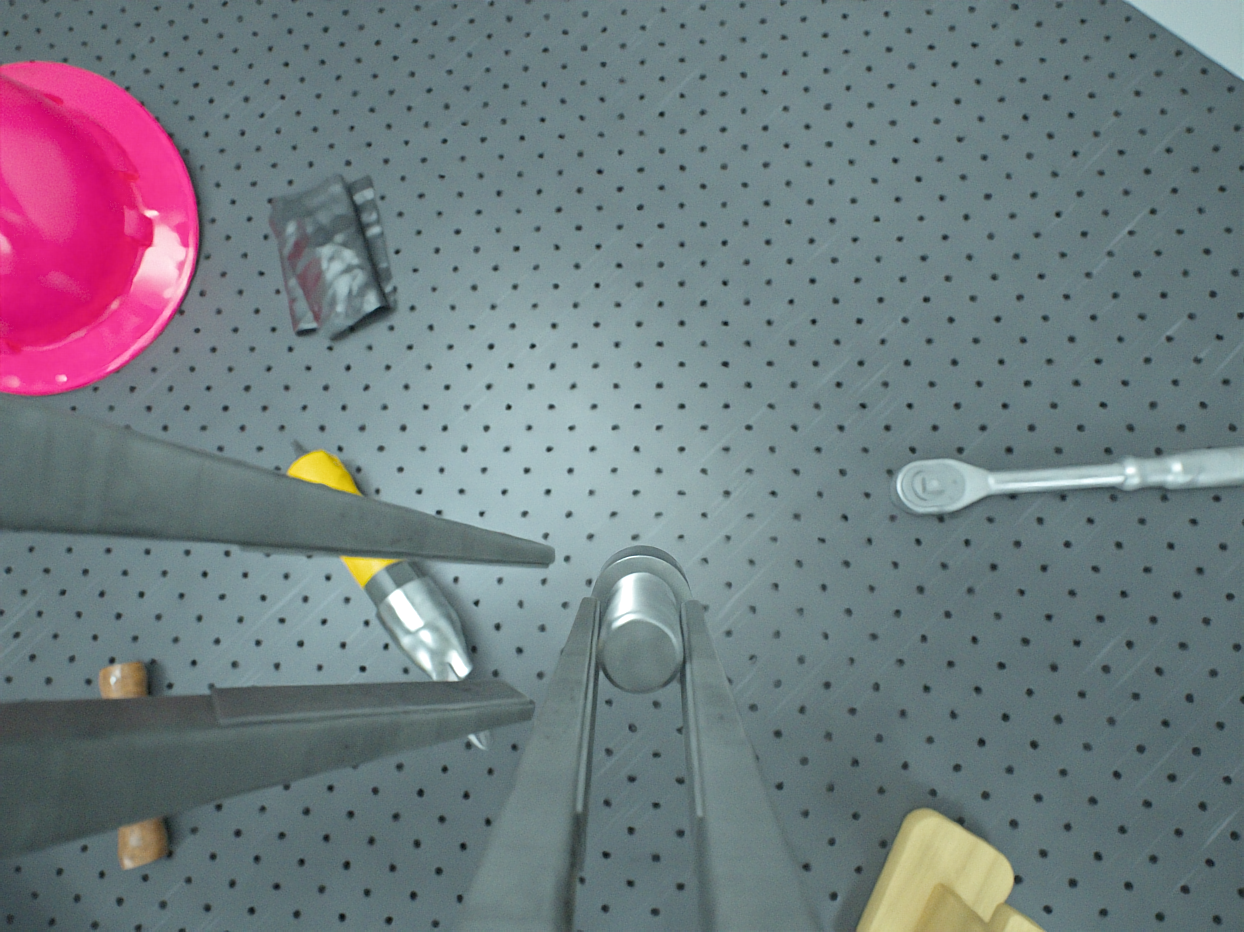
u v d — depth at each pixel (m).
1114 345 0.530
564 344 0.572
